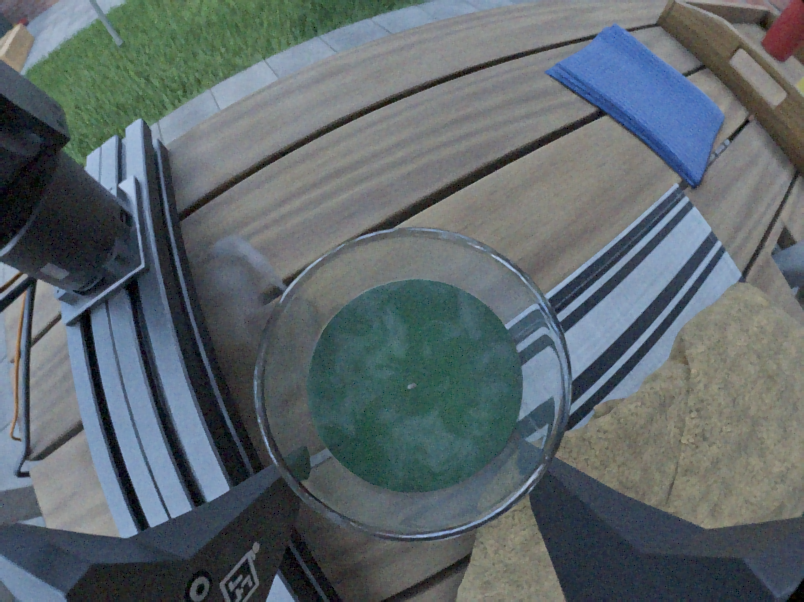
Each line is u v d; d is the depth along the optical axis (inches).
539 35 10.21
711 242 7.16
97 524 5.47
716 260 6.98
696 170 7.87
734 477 3.87
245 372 6.67
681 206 7.53
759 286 6.84
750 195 7.88
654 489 4.42
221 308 7.11
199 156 8.64
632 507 2.03
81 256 4.65
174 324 5.55
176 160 8.67
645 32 10.93
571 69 9.12
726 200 7.80
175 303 5.95
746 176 8.15
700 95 8.55
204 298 7.20
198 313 6.84
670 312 6.61
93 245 4.83
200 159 8.60
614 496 2.26
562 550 2.49
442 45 9.86
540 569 4.45
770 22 12.03
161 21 63.84
